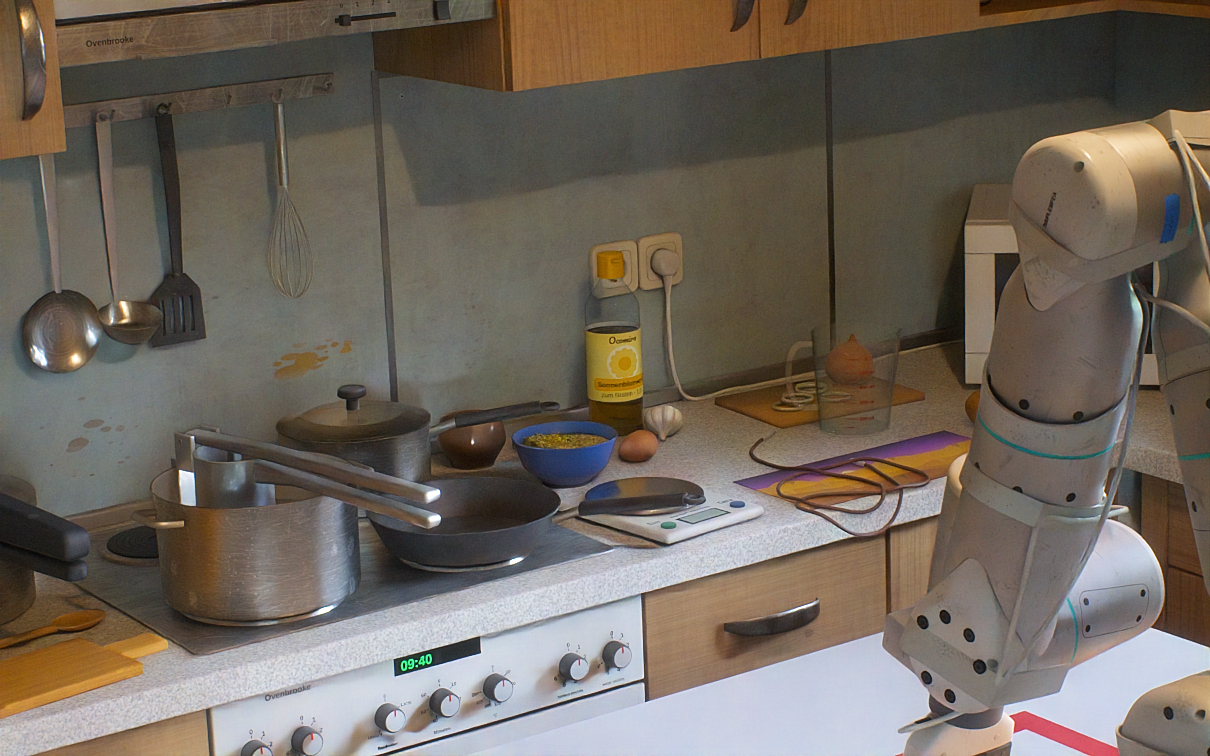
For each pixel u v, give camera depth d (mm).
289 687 3023
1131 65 4406
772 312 4105
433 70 3494
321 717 3055
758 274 4075
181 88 3460
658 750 2946
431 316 3746
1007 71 4297
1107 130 1838
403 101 3656
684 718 3036
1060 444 1917
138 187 3450
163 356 3515
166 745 2944
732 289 4051
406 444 3444
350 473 3013
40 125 2991
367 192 3650
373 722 3098
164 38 3080
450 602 3141
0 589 3104
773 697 3089
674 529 3326
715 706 3069
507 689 3173
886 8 3676
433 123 3690
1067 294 1856
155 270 3486
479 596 3158
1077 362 1887
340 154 3614
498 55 3357
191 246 3510
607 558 3281
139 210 3457
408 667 3111
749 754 2925
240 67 3504
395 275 3700
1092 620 2055
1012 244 3922
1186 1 3886
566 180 3837
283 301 3605
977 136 4285
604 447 3556
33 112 2964
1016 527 1958
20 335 3393
